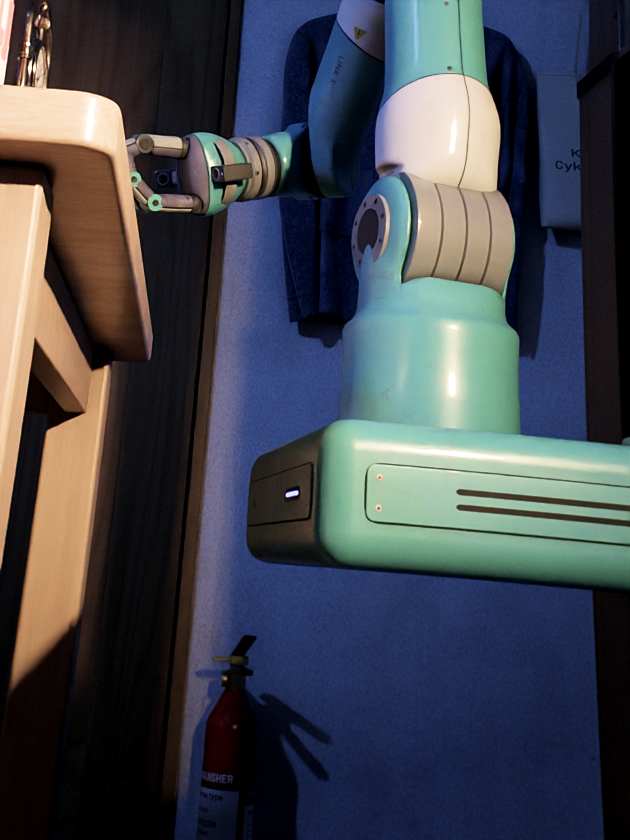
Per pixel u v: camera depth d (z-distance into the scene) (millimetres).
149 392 2325
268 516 831
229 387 2323
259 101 2507
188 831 2101
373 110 1137
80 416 1133
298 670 2185
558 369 2382
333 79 1115
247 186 1096
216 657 2077
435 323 854
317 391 2333
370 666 2195
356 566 677
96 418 1133
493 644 2222
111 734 2149
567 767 2174
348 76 1109
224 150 1078
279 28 2561
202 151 1073
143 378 2332
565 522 692
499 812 2145
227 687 2075
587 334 1057
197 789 2120
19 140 573
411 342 853
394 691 2186
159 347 2353
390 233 892
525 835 2138
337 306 2323
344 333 905
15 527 2241
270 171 1102
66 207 680
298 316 2334
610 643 962
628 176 1009
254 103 2505
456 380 843
